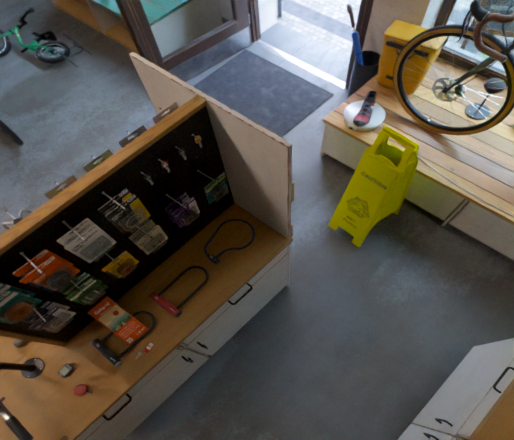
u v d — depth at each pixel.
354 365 2.247
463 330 2.295
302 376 2.238
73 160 3.000
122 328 1.489
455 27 1.786
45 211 0.976
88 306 1.441
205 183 1.438
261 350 2.313
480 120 2.386
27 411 1.416
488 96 2.279
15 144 3.102
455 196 2.244
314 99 3.116
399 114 2.442
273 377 2.245
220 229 1.688
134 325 1.501
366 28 2.578
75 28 3.664
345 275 2.481
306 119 3.041
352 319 2.360
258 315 2.404
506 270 2.434
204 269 1.599
